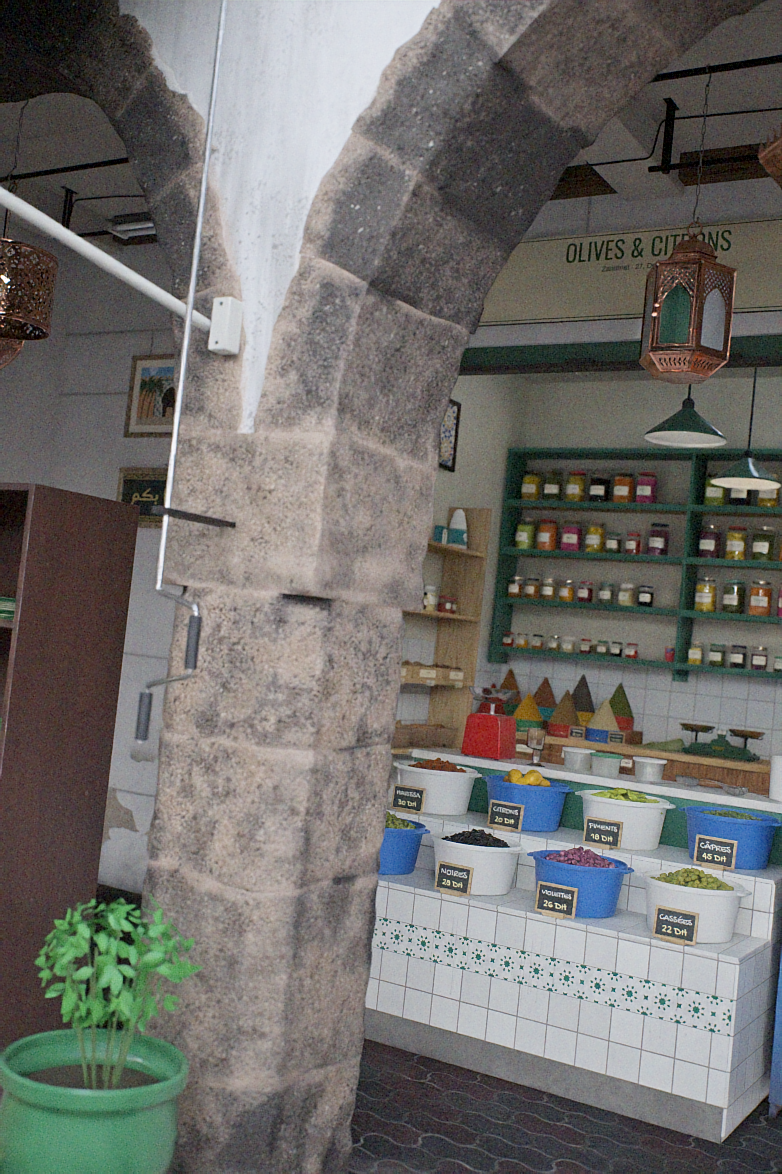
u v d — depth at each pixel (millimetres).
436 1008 3978
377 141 2712
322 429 2709
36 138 5275
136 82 3107
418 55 2676
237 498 2821
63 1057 2641
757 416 7163
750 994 3641
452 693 6984
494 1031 3868
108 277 6445
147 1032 2794
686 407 5195
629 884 4043
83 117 5053
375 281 2705
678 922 3623
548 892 3839
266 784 2698
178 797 2816
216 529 2840
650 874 3877
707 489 7067
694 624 7232
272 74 2894
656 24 2734
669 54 2844
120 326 6367
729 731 6664
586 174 4999
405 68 2692
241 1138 2667
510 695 4820
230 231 2913
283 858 2705
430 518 3102
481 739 4823
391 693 2998
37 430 6439
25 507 3787
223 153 2948
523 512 7866
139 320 6303
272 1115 2681
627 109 4319
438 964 3989
